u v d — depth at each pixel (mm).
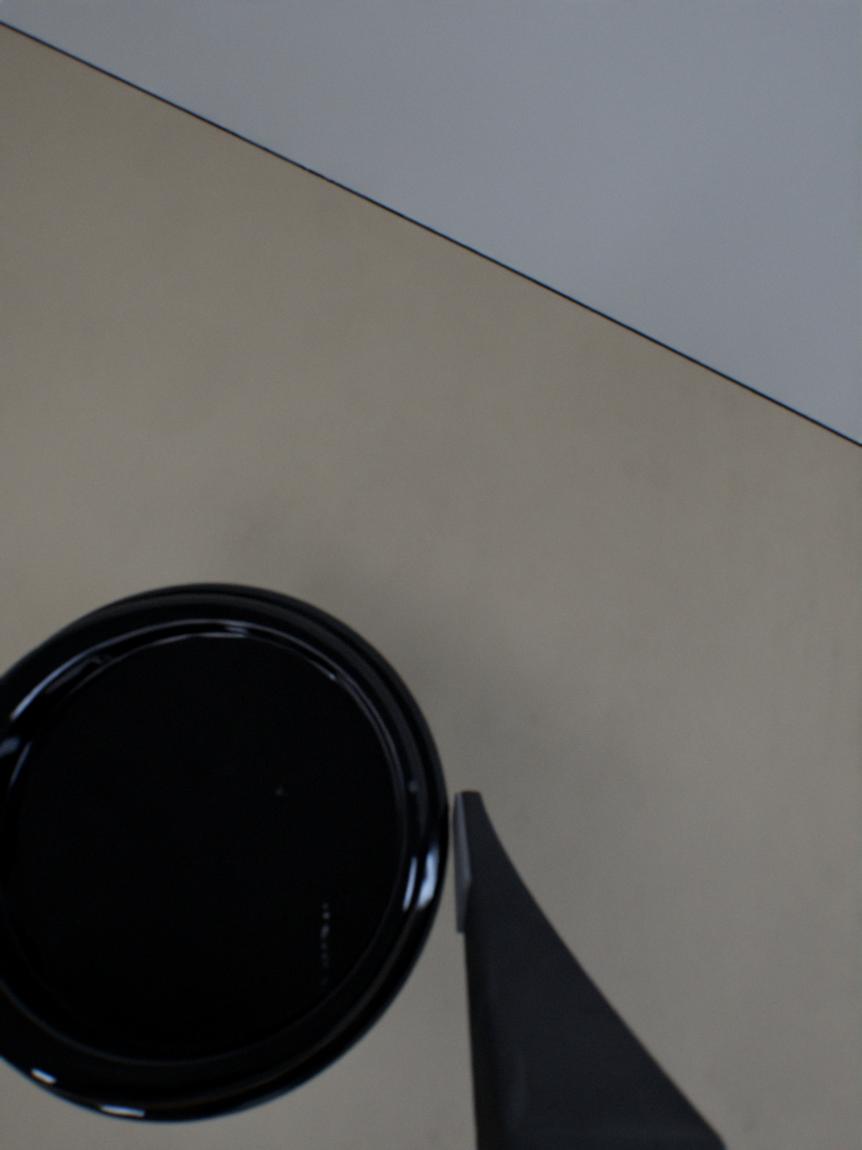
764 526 345
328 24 312
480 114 313
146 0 348
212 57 358
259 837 134
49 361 345
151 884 131
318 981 128
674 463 352
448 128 327
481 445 347
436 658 314
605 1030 94
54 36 400
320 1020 121
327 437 343
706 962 284
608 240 336
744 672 322
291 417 345
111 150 387
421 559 327
